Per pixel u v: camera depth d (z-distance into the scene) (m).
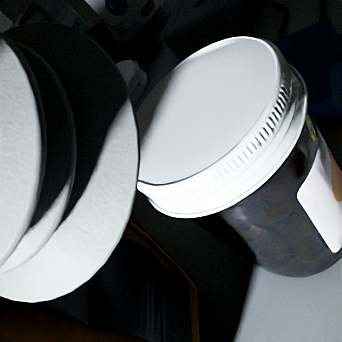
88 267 0.054
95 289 0.142
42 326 0.122
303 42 0.240
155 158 0.138
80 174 0.052
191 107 0.142
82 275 0.055
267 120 0.115
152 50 0.430
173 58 0.402
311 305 0.175
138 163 0.052
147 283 0.160
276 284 0.191
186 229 0.252
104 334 0.141
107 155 0.052
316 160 0.140
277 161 0.121
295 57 0.236
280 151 0.122
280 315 0.181
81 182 0.052
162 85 0.166
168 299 0.176
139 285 0.155
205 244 0.234
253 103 0.121
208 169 0.117
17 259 0.051
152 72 0.415
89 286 0.139
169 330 0.168
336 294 0.171
